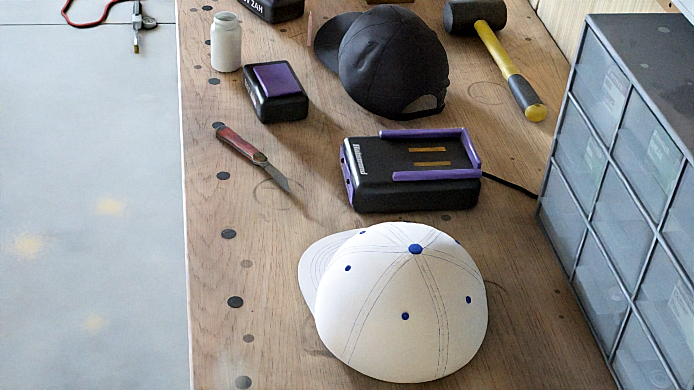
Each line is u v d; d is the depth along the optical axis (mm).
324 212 1228
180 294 2346
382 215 1232
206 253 1150
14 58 3146
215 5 1649
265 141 1342
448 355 994
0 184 2628
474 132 1400
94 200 2604
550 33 1665
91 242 2470
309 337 1055
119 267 2405
